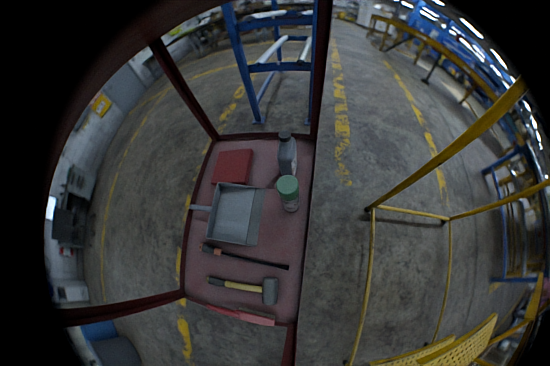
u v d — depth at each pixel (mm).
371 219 683
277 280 526
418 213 685
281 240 585
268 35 1561
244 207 608
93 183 753
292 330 455
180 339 592
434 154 867
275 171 645
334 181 801
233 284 522
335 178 805
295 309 530
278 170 646
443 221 731
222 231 588
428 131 923
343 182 800
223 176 603
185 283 541
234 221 596
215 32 2077
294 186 418
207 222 599
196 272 554
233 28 235
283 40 602
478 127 111
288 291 545
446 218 678
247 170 615
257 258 571
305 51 502
